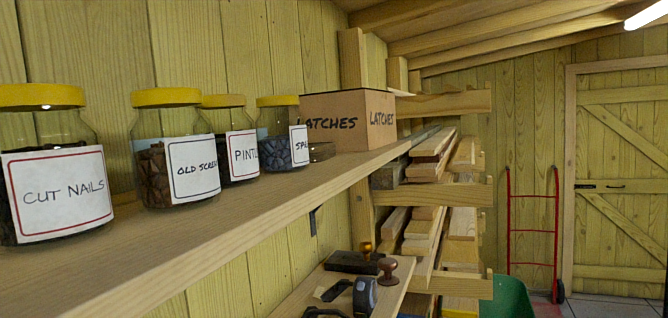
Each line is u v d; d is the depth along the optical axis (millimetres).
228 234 220
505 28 1530
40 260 189
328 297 732
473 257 1184
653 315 2527
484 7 1389
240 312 608
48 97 204
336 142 689
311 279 836
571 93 2680
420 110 1065
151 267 169
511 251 3041
